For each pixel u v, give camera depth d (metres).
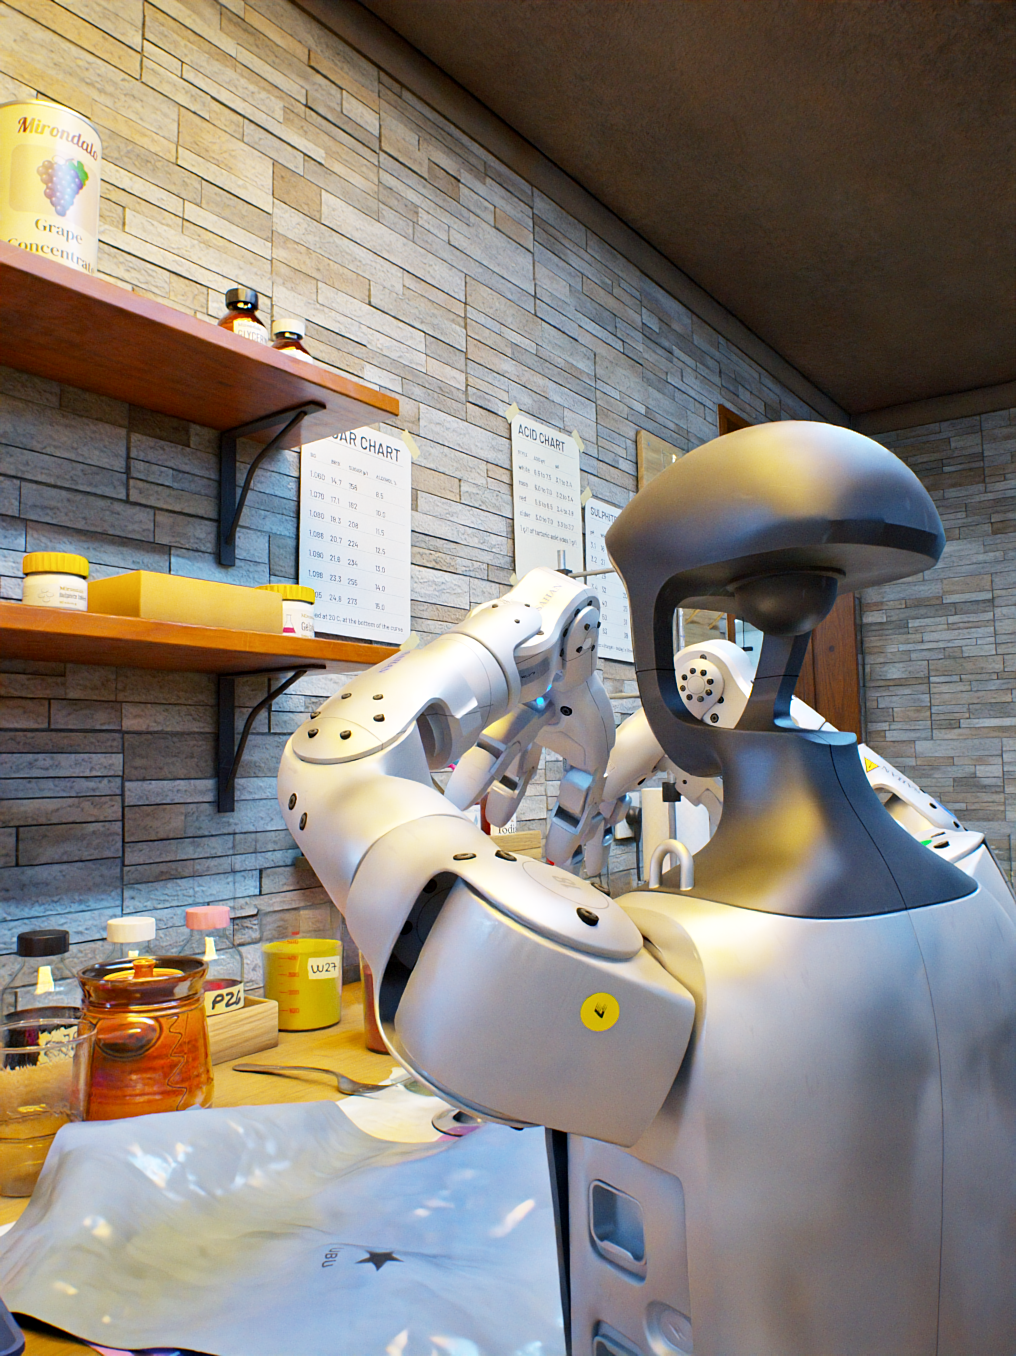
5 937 0.938
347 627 1.329
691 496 0.406
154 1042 0.718
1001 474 2.993
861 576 0.432
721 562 0.394
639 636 0.431
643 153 1.824
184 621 0.936
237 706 1.185
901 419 3.180
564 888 0.343
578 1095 0.322
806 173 1.892
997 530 2.990
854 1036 0.335
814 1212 0.320
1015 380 2.972
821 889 0.358
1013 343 2.699
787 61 1.575
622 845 1.891
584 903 0.337
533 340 1.752
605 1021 0.319
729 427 2.477
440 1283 0.497
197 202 1.178
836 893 0.359
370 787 0.428
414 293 1.500
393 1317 0.468
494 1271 0.525
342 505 1.336
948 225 2.083
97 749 1.032
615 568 0.448
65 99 1.040
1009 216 2.045
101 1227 0.539
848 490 0.371
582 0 1.439
